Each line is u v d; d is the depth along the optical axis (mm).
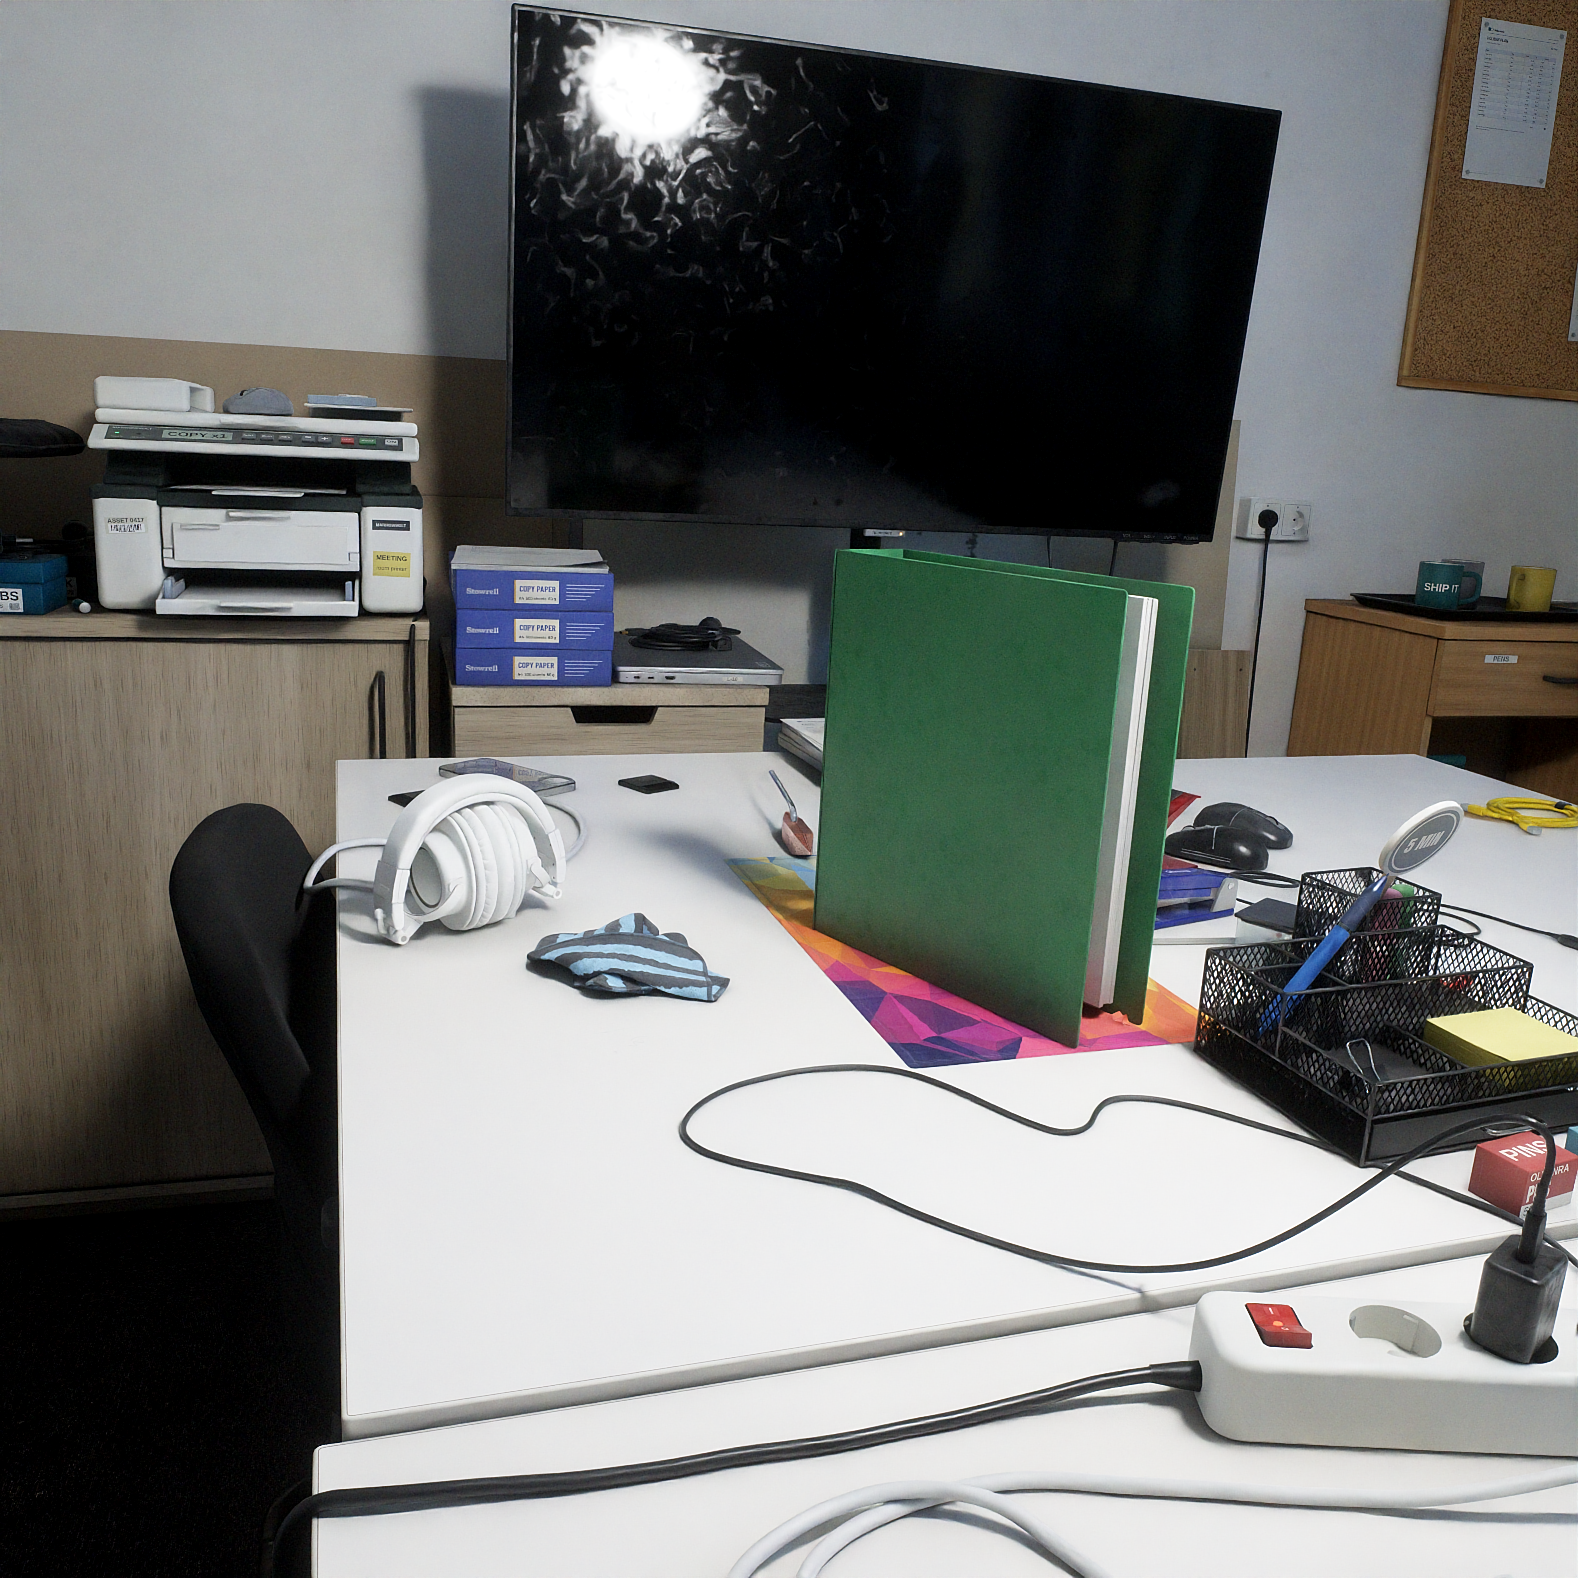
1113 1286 686
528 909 1183
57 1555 1410
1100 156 2089
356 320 2262
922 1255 704
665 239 1960
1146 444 2263
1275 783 1893
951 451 2177
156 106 2108
